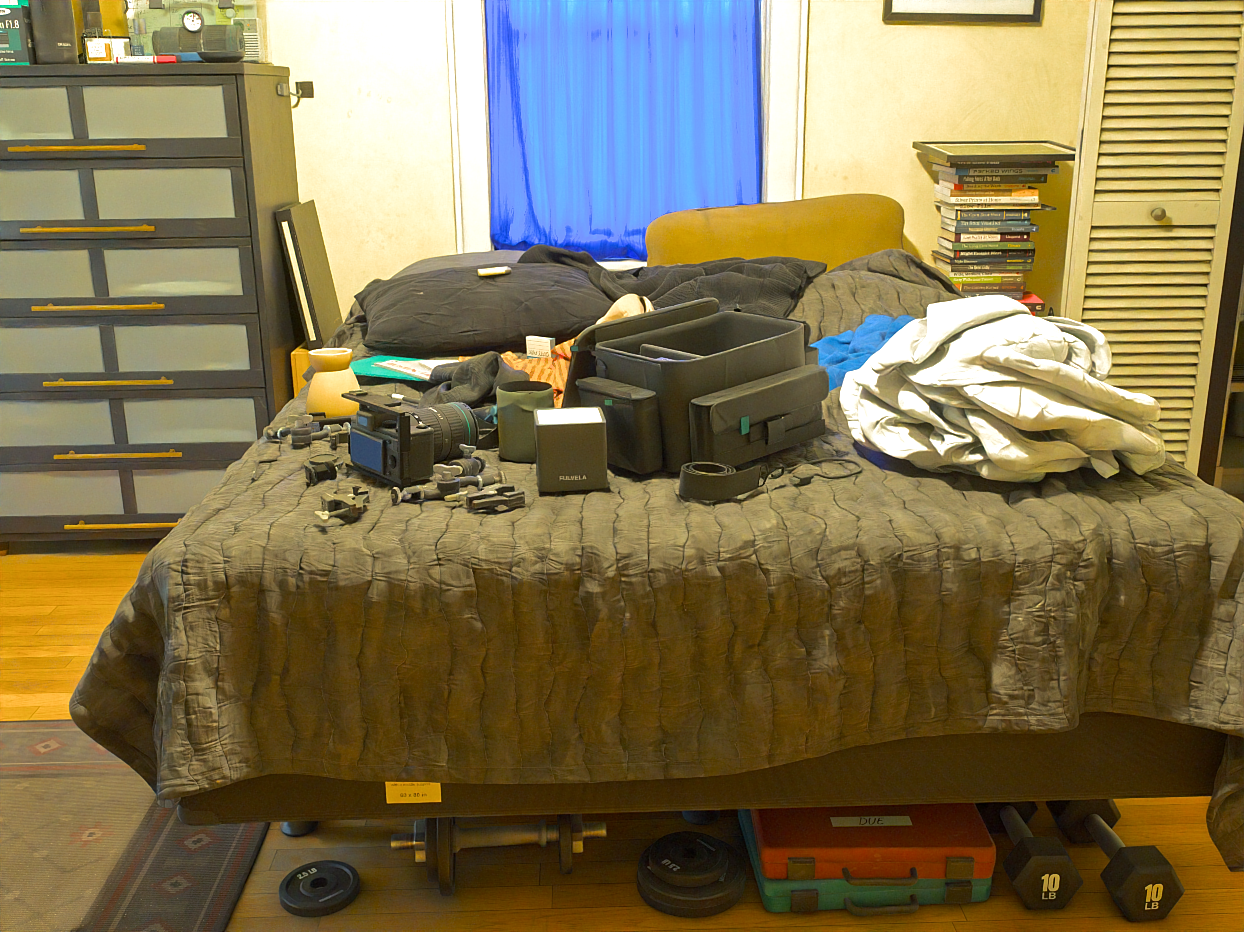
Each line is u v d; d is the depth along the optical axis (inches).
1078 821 76.57
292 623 63.10
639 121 136.13
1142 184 119.11
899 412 73.72
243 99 114.85
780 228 127.13
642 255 139.80
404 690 64.28
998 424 66.87
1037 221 140.07
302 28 131.51
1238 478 143.21
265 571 62.55
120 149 114.35
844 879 70.92
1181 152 118.61
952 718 65.44
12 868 75.77
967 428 68.53
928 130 136.72
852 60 134.32
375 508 66.97
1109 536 64.12
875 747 66.73
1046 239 140.70
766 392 71.35
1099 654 65.03
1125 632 64.71
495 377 86.36
